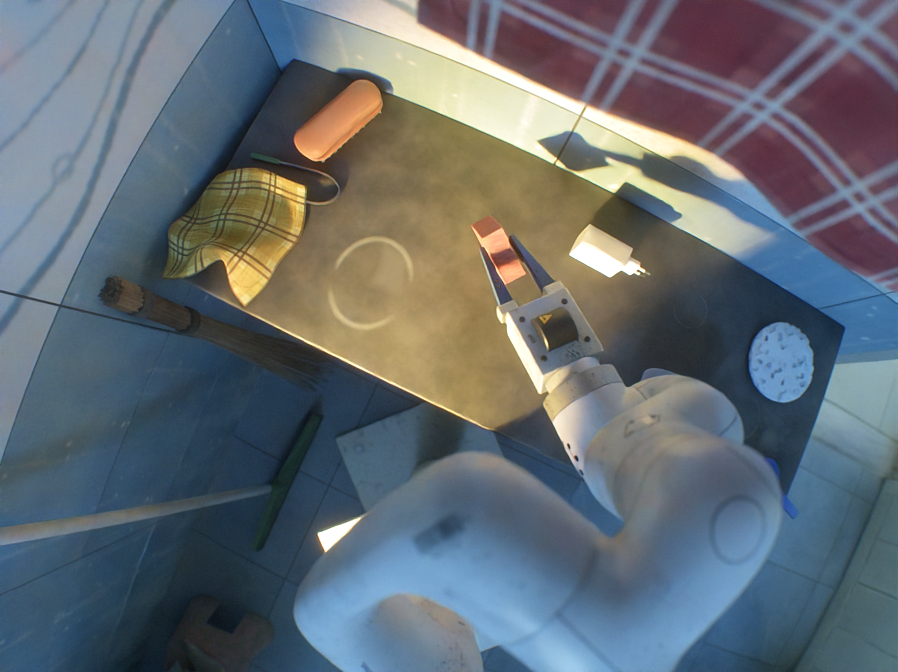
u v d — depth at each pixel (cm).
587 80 25.8
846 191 22.3
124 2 43.3
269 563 141.2
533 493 25.7
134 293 65.3
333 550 33.9
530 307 54.1
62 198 49.2
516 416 69.2
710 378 69.6
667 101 24.8
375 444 142.8
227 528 142.0
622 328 70.1
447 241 71.0
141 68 51.0
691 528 23.8
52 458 65.6
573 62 24.8
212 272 70.7
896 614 110.8
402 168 71.9
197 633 122.7
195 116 65.3
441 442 142.8
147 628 134.2
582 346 51.6
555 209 71.4
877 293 57.2
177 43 54.2
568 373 50.3
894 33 14.0
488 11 24.2
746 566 23.3
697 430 30.4
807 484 142.7
